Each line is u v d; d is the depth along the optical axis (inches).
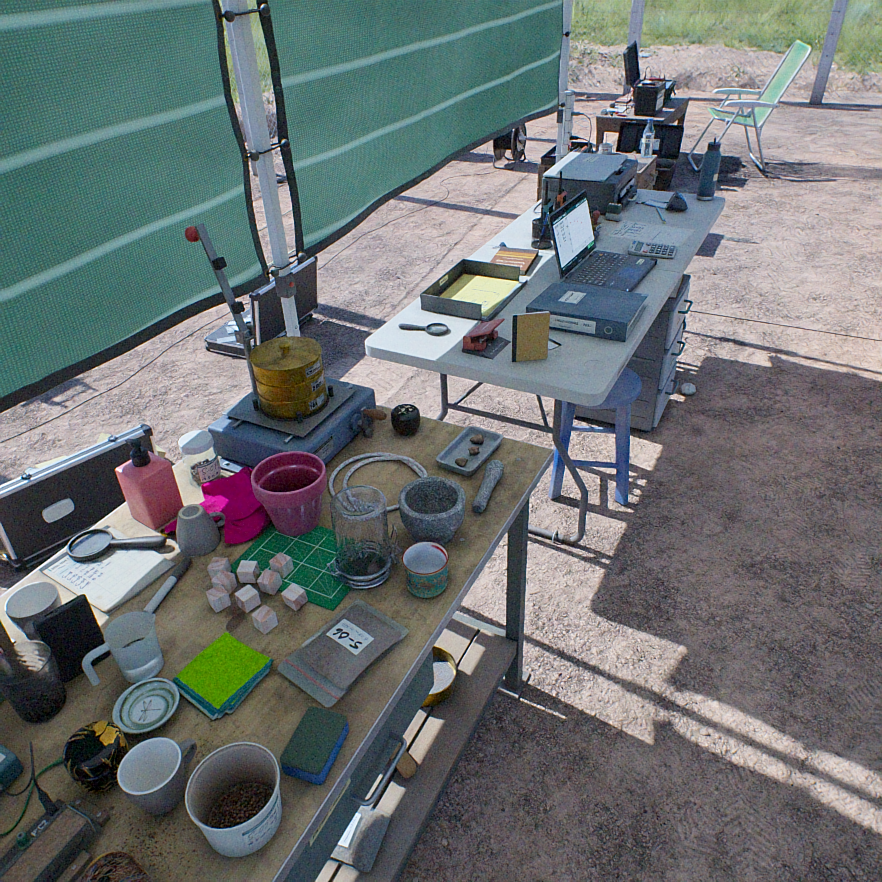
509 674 81.64
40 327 54.70
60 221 54.34
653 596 93.39
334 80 78.23
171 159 61.99
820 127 285.27
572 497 109.85
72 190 54.75
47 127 52.02
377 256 192.94
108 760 39.84
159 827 39.61
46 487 95.49
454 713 71.11
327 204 82.68
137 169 59.47
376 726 44.32
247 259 73.65
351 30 78.34
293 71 73.27
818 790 72.49
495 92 112.62
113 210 58.50
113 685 47.12
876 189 221.86
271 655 48.55
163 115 60.69
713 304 162.15
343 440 66.53
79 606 45.87
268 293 142.29
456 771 75.12
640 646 87.10
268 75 413.29
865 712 79.24
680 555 99.18
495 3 106.22
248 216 72.64
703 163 126.25
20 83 49.62
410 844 61.40
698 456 117.09
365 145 86.06
